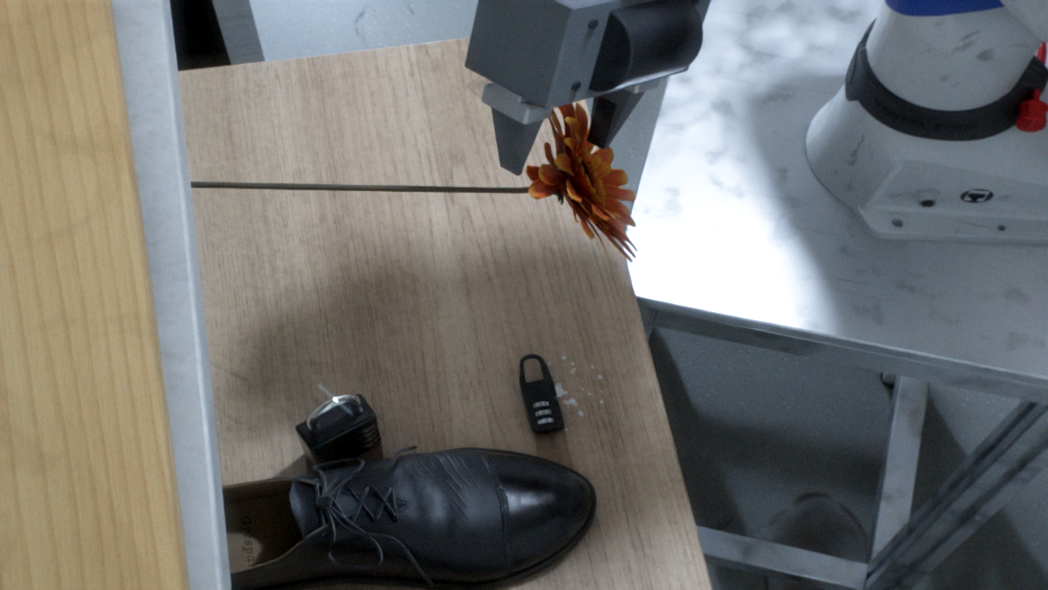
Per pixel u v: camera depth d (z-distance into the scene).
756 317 1.157
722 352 2.046
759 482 1.957
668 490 1.010
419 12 2.325
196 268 0.573
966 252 1.183
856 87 1.119
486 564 0.956
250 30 1.732
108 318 0.531
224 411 1.040
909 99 1.080
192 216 0.589
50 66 0.583
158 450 0.508
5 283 0.538
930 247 1.185
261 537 0.971
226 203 1.120
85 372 0.521
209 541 0.511
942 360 1.143
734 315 1.158
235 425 1.035
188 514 0.515
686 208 1.204
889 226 1.183
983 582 1.894
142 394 0.517
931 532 1.504
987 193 1.160
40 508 0.498
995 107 1.082
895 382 1.905
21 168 0.561
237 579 0.920
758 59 1.273
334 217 1.113
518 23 0.766
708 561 1.793
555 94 0.770
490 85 0.801
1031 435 1.232
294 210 1.117
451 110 1.158
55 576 0.487
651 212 1.203
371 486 0.941
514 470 0.979
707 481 1.958
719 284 1.171
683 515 1.002
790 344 1.184
